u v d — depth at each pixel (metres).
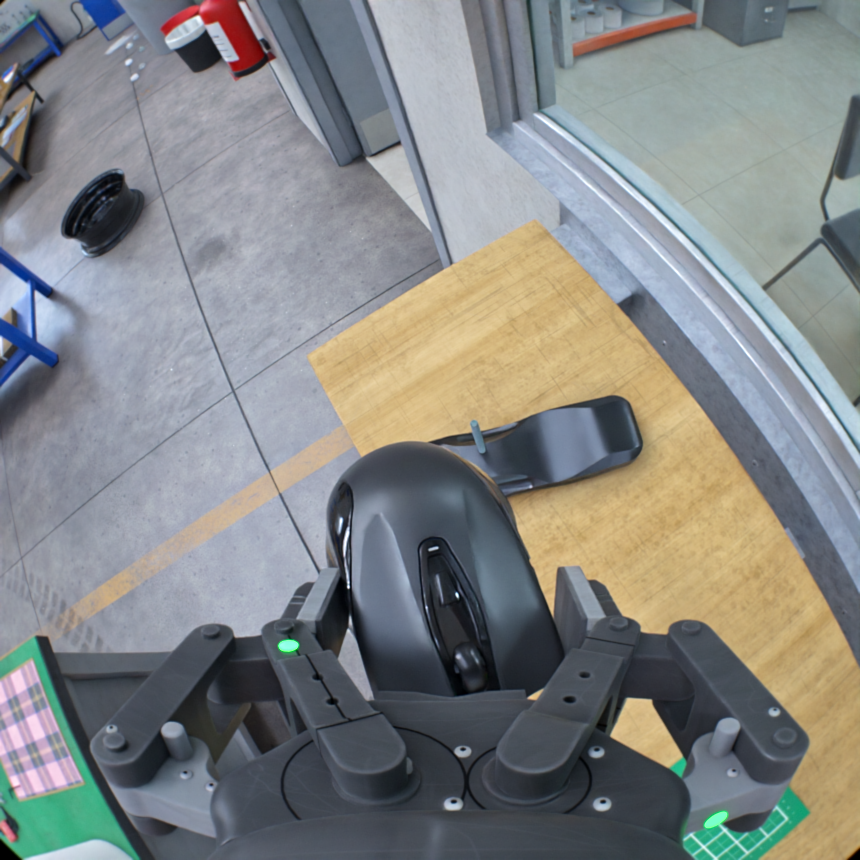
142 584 1.598
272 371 1.749
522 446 0.468
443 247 1.249
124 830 0.597
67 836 0.592
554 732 0.078
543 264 0.549
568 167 0.543
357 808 0.070
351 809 0.069
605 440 0.452
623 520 0.454
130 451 1.773
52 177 2.684
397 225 1.847
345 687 0.096
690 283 0.472
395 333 0.555
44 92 3.589
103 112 2.831
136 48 3.206
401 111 0.839
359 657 1.405
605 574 0.442
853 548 0.385
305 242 1.906
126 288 2.057
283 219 1.973
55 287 2.216
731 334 0.449
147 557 1.625
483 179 0.746
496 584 0.155
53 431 1.901
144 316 1.971
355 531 0.163
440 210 1.088
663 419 0.475
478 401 0.515
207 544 1.598
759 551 0.417
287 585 1.509
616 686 0.101
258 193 2.060
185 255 2.032
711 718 0.090
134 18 2.518
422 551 0.157
